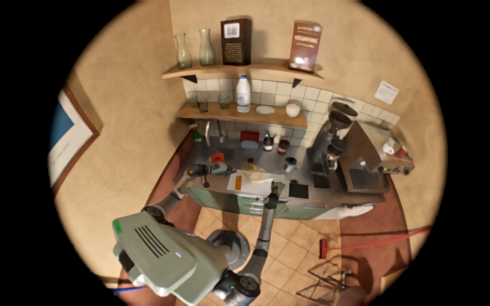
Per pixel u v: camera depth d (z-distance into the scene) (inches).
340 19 13.31
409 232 15.63
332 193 33.55
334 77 25.27
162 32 17.33
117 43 9.65
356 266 29.64
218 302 31.45
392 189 27.73
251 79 30.29
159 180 29.88
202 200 51.13
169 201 23.39
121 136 17.50
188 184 25.25
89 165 11.37
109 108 13.67
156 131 27.15
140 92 19.44
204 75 30.81
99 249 10.03
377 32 11.71
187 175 23.71
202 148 45.30
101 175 13.71
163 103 27.35
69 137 7.44
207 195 43.85
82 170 10.07
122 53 11.69
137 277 3.92
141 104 20.68
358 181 31.30
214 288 9.45
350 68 21.95
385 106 25.76
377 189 28.82
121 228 5.81
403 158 21.41
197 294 7.92
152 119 25.00
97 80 9.68
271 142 44.37
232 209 54.37
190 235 16.65
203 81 32.03
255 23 18.72
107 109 13.33
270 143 40.90
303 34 15.79
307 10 13.99
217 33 21.24
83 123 9.38
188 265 6.20
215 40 22.74
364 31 13.18
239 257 46.43
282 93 32.10
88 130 10.46
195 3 14.36
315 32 14.68
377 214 31.57
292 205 38.66
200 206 59.58
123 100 16.08
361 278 23.51
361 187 29.86
